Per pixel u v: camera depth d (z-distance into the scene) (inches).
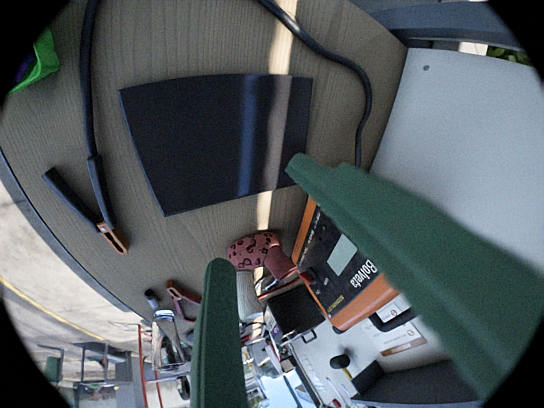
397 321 8.32
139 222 8.13
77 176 5.15
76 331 51.61
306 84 7.46
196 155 7.34
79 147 4.65
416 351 10.80
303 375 39.85
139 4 2.91
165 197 7.76
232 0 4.16
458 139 7.58
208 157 7.68
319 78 7.87
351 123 10.73
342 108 9.67
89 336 59.15
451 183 8.60
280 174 10.26
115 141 5.46
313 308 22.93
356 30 6.63
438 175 9.38
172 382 152.20
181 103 5.74
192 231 10.27
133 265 9.49
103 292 48.07
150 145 6.07
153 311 13.64
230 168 8.56
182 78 5.18
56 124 3.60
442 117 8.15
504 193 5.47
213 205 9.88
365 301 8.37
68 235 6.03
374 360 15.53
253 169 9.21
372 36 7.12
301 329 19.99
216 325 2.31
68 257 33.59
